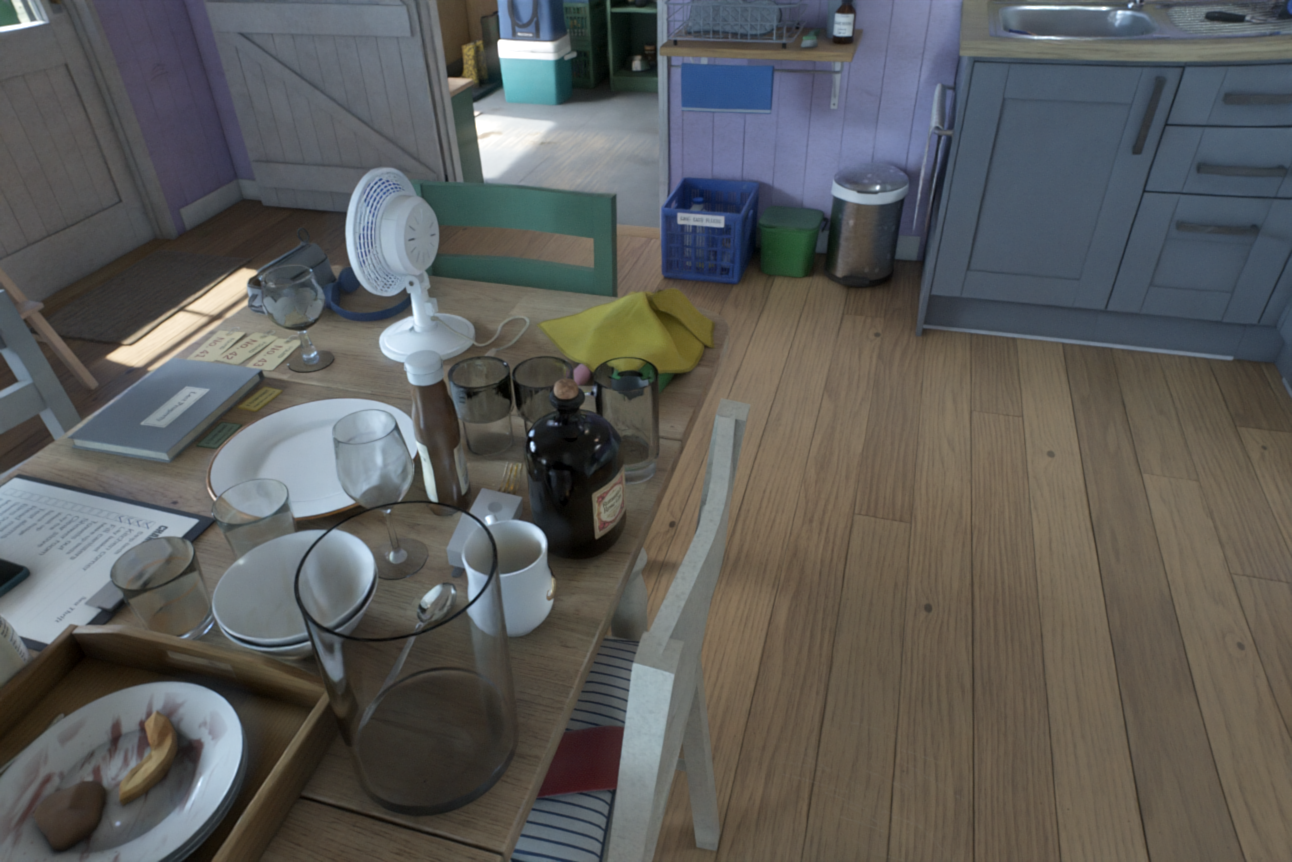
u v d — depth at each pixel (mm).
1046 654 1818
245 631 869
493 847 735
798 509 2208
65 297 3321
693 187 3407
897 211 3056
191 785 754
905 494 2243
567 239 3636
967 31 2433
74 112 3326
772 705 1736
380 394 1313
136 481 1157
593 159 4428
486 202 1606
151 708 814
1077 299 2673
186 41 3673
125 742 793
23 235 3203
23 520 1094
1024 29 2706
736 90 2855
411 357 989
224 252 3623
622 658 1220
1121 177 2446
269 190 3962
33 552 1045
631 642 1259
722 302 3136
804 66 3079
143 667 886
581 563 1004
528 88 5207
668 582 2015
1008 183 2548
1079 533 2106
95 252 3483
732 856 1493
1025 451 2378
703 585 807
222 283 3385
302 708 844
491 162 4437
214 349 1434
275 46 3554
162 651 865
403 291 1596
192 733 794
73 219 3383
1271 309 2531
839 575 2018
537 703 850
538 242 3619
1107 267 2594
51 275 3316
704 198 3457
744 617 1923
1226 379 2620
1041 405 2544
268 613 919
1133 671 1776
